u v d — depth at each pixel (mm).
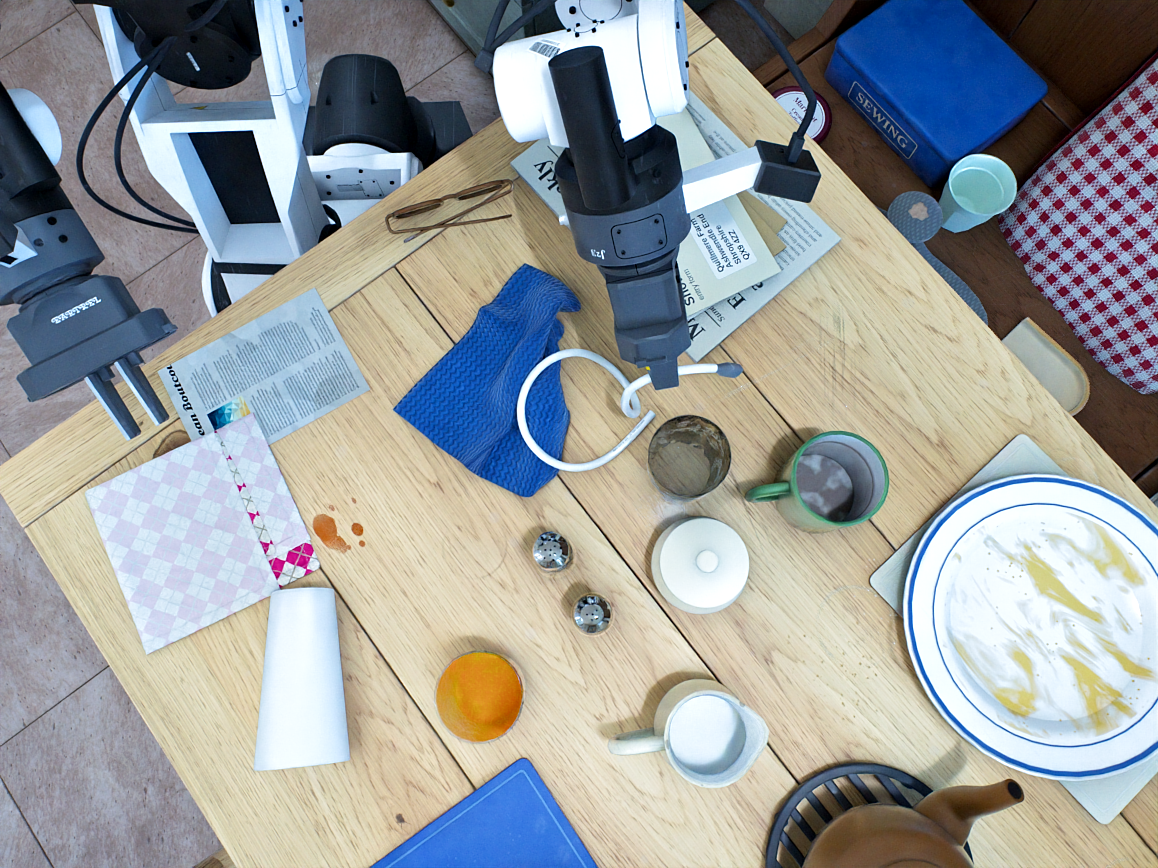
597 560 848
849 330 893
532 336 855
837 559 843
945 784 797
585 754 809
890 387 879
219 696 827
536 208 929
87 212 1770
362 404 886
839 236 916
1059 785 795
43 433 1671
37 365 694
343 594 845
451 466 871
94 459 879
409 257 920
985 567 829
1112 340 1175
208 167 956
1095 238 1158
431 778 807
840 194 926
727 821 794
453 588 844
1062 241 1183
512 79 573
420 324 904
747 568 775
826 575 840
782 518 853
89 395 1686
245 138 925
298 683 762
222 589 844
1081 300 1190
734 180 621
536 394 850
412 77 1823
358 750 814
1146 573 811
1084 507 823
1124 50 1161
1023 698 802
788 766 804
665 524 854
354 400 887
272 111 903
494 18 577
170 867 1500
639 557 847
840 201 924
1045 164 1198
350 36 1847
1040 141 1273
